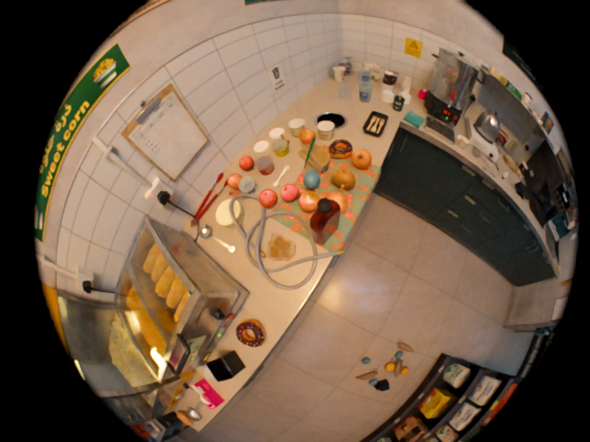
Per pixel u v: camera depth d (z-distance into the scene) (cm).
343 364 107.0
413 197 122.4
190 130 46.2
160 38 12.6
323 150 62.7
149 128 31.7
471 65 26.3
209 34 25.1
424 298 116.7
